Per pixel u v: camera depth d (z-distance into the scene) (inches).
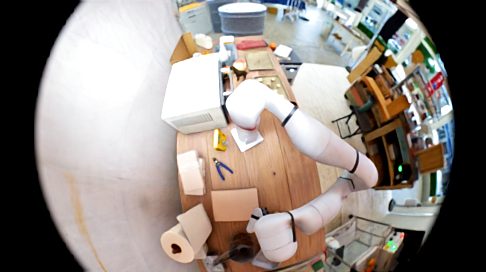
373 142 45.89
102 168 7.76
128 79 13.39
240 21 40.13
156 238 12.20
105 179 7.80
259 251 15.27
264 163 21.93
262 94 11.14
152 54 19.57
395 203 29.41
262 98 11.22
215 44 34.73
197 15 64.85
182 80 17.81
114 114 11.32
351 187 9.47
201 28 78.61
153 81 21.10
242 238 15.51
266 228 6.54
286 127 11.54
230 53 31.82
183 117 16.70
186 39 26.23
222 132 22.49
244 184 20.77
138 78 15.93
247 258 13.24
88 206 3.72
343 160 8.63
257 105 11.00
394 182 25.85
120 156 11.49
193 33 78.15
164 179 21.01
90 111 6.69
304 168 21.32
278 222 6.67
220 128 24.31
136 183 13.30
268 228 6.49
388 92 23.03
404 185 17.35
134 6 8.01
